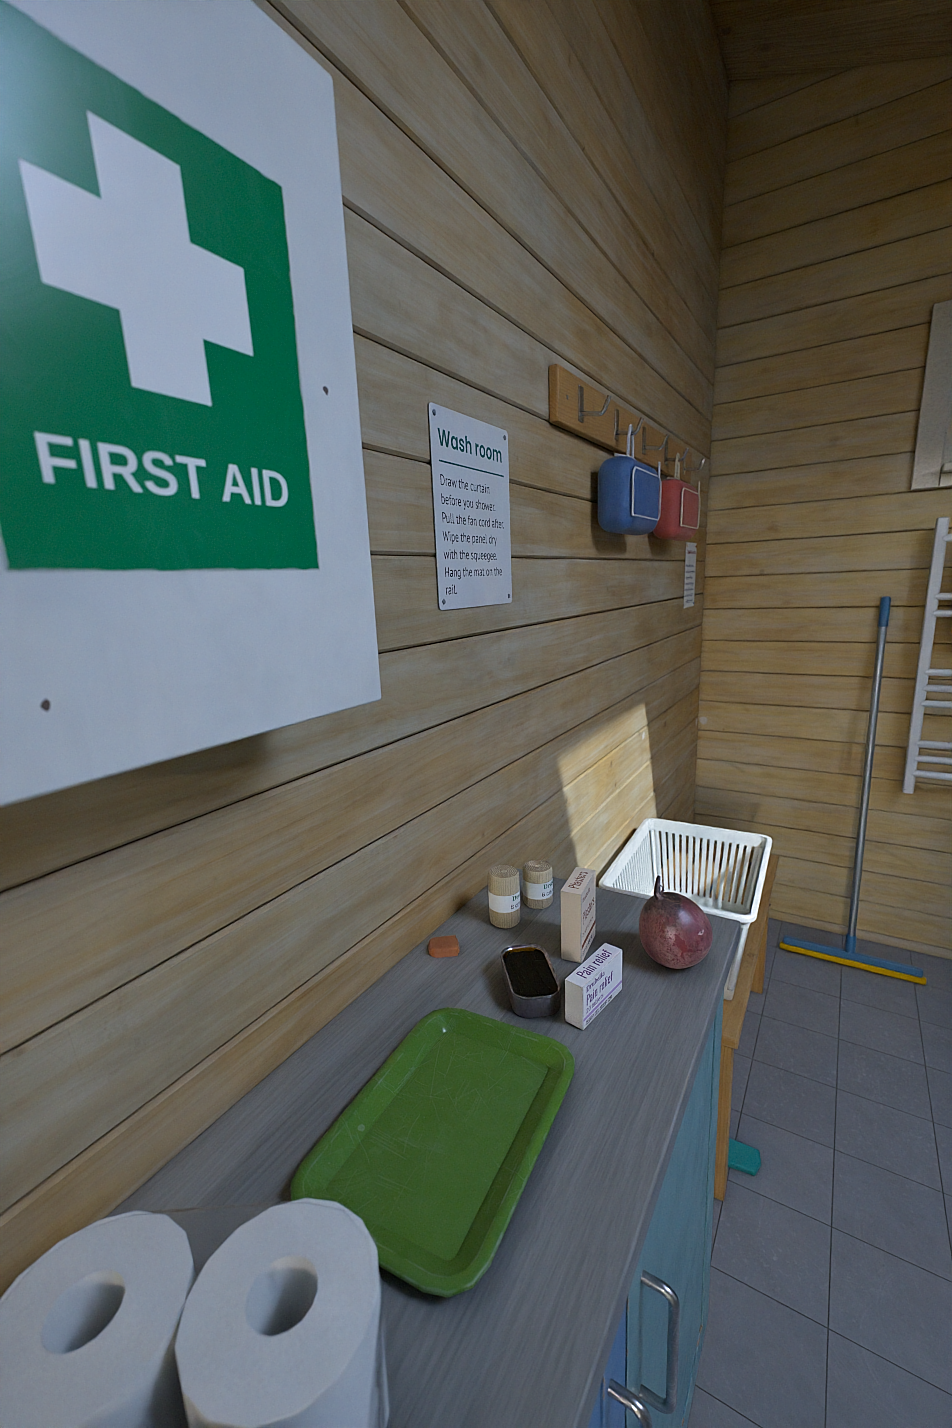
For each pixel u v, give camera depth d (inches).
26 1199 17.97
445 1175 20.45
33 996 17.51
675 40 57.33
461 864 37.46
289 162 15.87
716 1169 52.14
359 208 25.65
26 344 11.33
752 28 67.24
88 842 18.40
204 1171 21.16
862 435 75.95
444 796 34.79
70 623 12.33
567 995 27.00
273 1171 21.04
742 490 83.93
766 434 81.13
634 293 54.06
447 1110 22.92
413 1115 22.77
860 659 80.99
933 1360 42.01
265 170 15.30
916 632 77.30
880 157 70.05
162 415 13.55
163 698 14.11
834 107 71.20
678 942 29.31
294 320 16.36
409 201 28.19
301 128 16.11
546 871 36.32
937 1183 53.55
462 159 31.30
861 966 81.36
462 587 34.41
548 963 30.02
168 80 13.16
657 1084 23.89
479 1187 20.01
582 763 53.08
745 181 76.79
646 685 67.99
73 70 11.67
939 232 68.81
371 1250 14.67
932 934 83.50
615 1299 17.00
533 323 39.05
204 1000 22.34
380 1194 19.92
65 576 12.18
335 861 27.58
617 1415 20.76
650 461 59.80
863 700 81.79
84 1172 19.20
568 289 43.33
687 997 28.66
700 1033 26.42
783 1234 49.86
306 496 17.19
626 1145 21.42
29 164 11.19
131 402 12.97
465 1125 22.26
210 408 14.51
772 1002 76.01
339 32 24.01
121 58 12.36
